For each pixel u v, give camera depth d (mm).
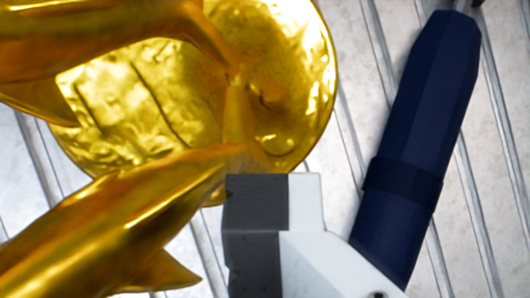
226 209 93
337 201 461
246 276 96
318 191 98
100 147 169
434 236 488
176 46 162
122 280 100
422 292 484
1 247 90
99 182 96
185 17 120
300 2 163
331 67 170
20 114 411
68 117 96
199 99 166
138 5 101
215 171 98
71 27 88
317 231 92
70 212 93
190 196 104
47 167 421
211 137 171
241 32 159
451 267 488
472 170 485
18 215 409
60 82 162
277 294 100
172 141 171
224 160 118
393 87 470
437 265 497
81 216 92
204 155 113
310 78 169
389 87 475
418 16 464
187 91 166
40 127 407
